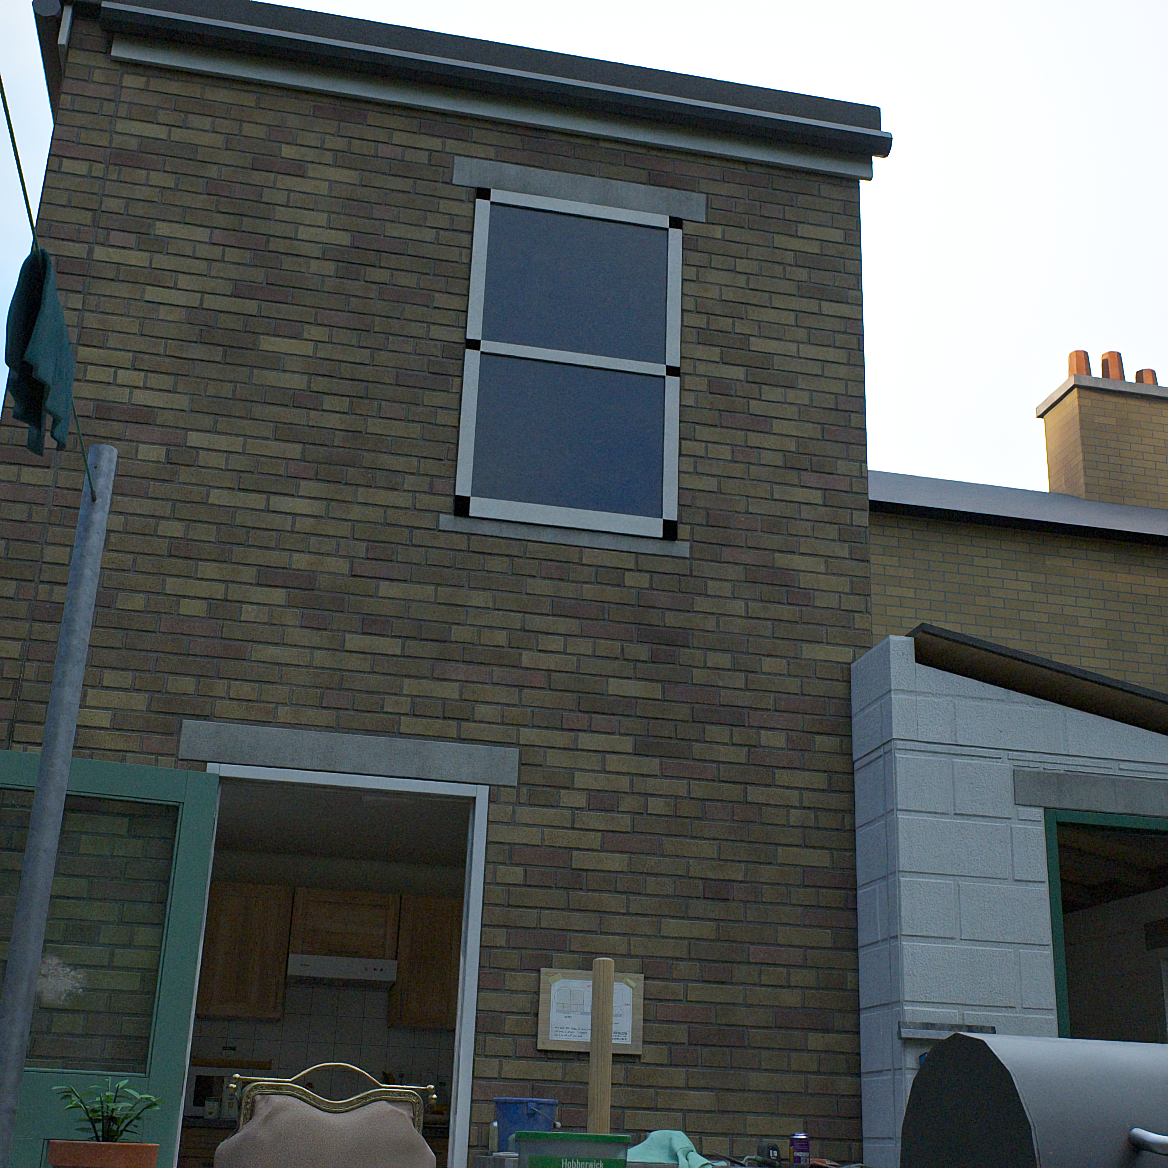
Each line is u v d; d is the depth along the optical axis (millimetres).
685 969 5687
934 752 5738
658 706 5998
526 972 5568
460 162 6620
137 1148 1574
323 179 6461
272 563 5869
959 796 5696
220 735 5615
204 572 5804
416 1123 1695
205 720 5628
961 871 5603
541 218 6613
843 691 6180
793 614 6244
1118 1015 8123
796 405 6573
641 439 6364
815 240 6871
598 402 6379
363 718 5747
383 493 6054
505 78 6639
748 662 6136
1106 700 6026
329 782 5638
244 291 6216
